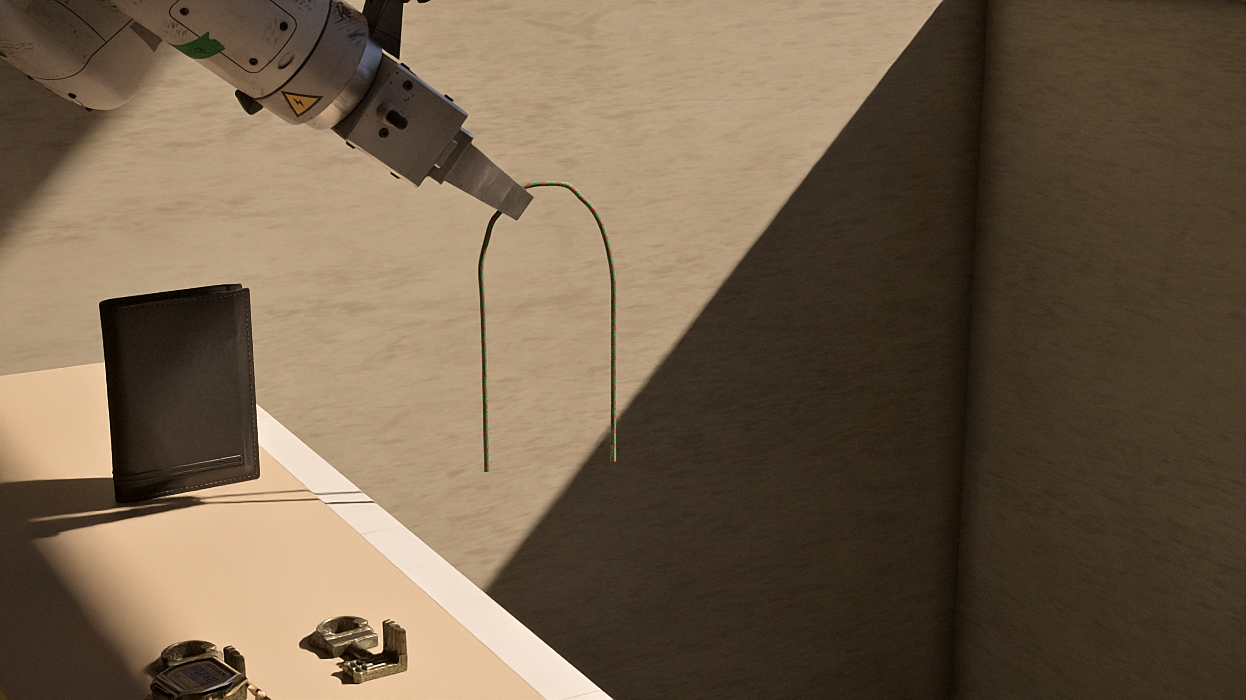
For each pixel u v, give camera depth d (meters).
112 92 1.018
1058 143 1.953
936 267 2.070
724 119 1.875
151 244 1.598
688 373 1.927
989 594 2.156
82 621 0.982
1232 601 1.830
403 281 1.731
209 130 1.601
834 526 2.083
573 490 1.887
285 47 0.984
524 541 1.871
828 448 2.051
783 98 1.907
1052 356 2.007
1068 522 2.021
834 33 1.921
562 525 1.890
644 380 1.900
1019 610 2.113
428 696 0.895
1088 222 1.931
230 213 1.628
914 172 2.021
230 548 1.084
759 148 1.906
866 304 2.030
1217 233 1.781
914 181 2.024
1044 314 2.008
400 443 1.771
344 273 1.698
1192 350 1.830
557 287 1.820
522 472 1.850
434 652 0.944
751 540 2.025
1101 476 1.966
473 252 1.763
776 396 1.995
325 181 1.667
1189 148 1.797
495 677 0.916
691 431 1.947
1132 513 1.934
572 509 1.892
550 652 0.951
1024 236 2.019
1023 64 1.982
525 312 1.808
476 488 1.827
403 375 1.755
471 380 1.795
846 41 1.931
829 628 2.115
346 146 1.670
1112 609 1.980
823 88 1.930
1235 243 1.764
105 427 1.309
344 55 1.004
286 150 1.641
